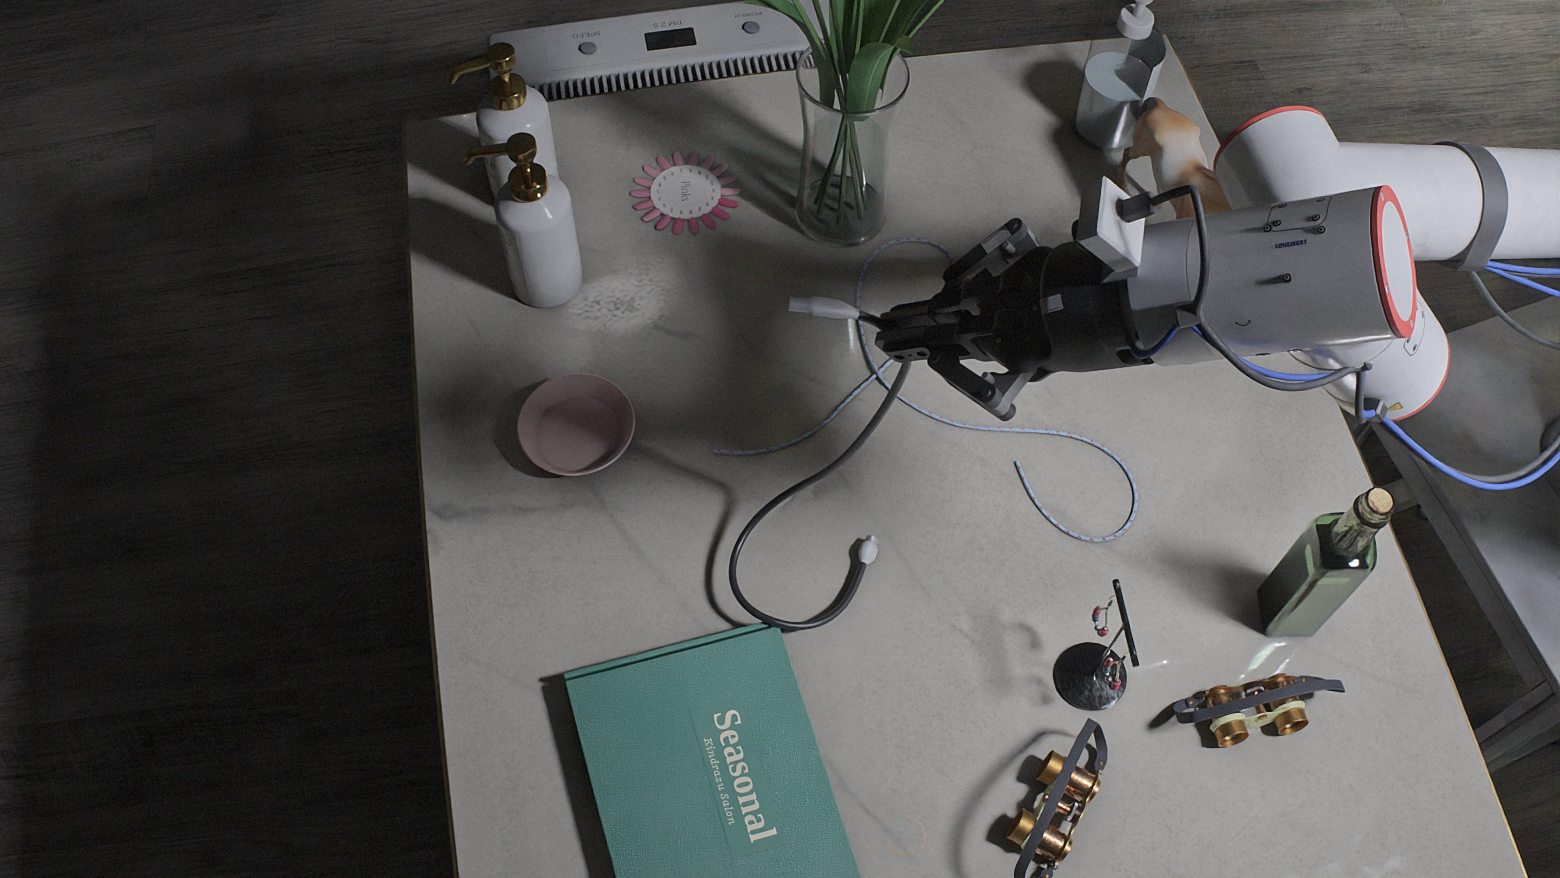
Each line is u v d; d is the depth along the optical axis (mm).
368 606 1921
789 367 1217
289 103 2411
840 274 1269
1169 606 1108
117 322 2160
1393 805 1022
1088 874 995
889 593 1110
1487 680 1895
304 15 2531
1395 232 667
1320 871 995
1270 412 1205
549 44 1622
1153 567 1126
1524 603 1317
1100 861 1000
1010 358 777
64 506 1985
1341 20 2598
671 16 1649
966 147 1353
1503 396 1446
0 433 2047
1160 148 1210
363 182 2317
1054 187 1330
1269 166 793
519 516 1136
